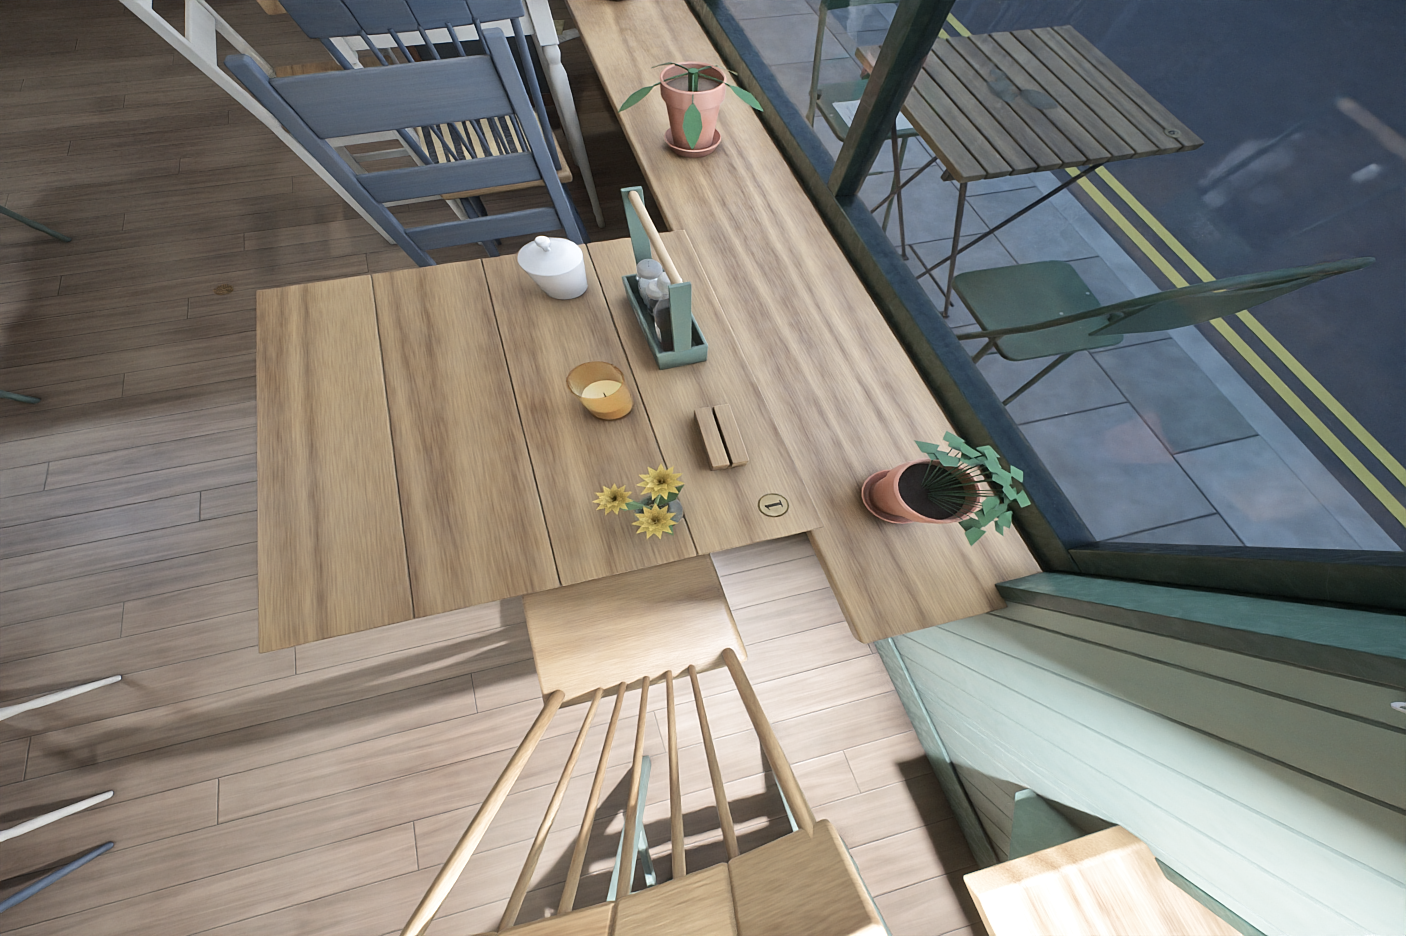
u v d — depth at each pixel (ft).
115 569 3.606
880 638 1.738
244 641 3.437
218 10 6.519
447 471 1.517
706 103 2.369
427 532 1.439
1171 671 1.210
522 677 3.400
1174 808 1.357
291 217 5.065
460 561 1.408
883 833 3.104
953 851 3.078
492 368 1.673
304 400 1.601
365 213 4.483
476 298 1.791
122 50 6.107
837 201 2.415
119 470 3.912
